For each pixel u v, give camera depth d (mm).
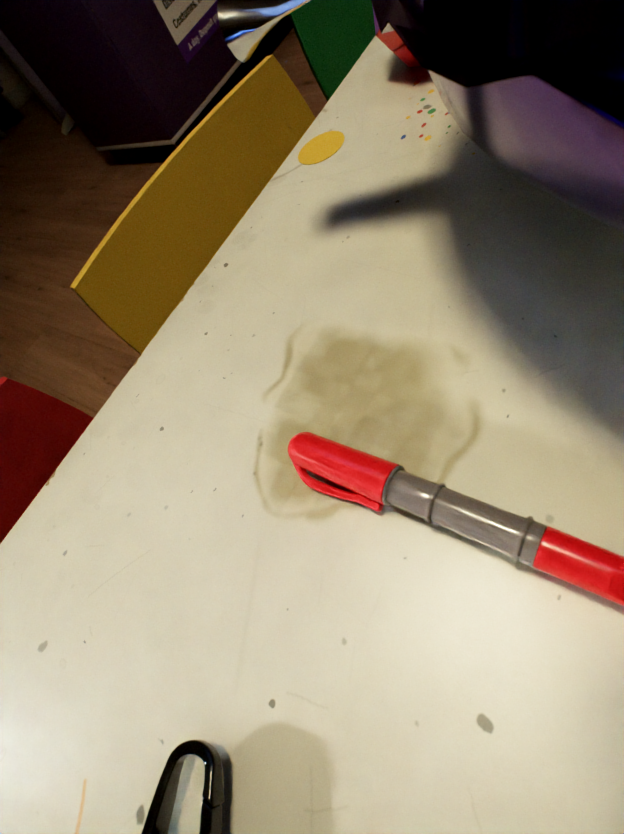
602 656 112
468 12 90
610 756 103
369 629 135
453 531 140
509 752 110
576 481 133
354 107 293
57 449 351
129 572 182
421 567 138
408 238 212
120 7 1486
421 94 269
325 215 248
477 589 129
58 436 348
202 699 145
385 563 143
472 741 113
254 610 153
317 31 480
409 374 174
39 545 210
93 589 185
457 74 93
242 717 138
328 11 491
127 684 158
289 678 138
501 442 147
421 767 115
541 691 113
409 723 120
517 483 139
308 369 196
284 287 231
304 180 274
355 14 519
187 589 167
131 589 177
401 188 233
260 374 207
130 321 379
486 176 212
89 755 151
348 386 183
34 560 207
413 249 207
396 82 287
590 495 129
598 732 106
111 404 241
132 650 164
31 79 2584
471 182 214
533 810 104
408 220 219
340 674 133
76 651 173
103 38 1478
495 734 112
